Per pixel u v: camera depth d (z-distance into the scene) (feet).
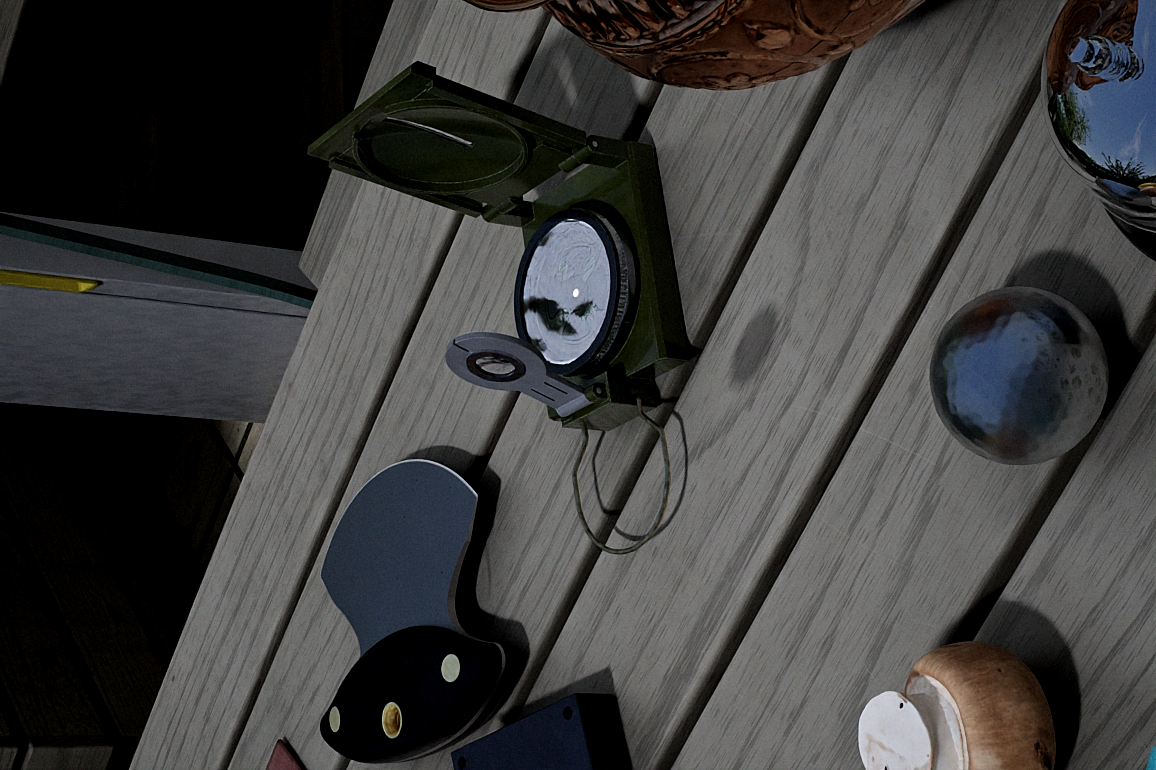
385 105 1.940
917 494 1.741
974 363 1.521
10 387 5.797
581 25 1.604
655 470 2.018
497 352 1.935
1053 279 1.641
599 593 2.072
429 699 2.169
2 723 6.461
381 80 4.086
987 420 1.523
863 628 1.779
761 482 1.897
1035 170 1.664
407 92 1.919
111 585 7.385
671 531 1.992
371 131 1.995
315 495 2.527
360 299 2.479
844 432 1.829
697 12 1.522
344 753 2.305
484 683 2.125
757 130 1.938
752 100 1.947
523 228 2.162
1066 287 1.630
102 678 6.890
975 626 1.706
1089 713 1.576
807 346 1.862
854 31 1.563
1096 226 1.610
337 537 2.403
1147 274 1.566
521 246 2.225
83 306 4.901
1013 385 1.507
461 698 2.136
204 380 5.844
